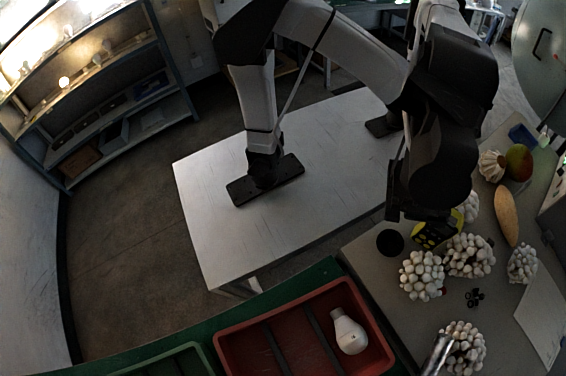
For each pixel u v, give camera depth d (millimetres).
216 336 366
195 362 379
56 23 872
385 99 279
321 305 428
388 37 2576
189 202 587
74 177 1599
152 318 1100
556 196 362
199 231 542
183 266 1261
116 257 1311
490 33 1463
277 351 377
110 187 1635
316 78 2075
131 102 1515
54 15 812
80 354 923
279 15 207
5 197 834
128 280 1225
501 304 356
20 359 435
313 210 544
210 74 2086
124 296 1170
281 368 359
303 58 2009
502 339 310
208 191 599
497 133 621
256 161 468
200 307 1132
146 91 1510
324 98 1902
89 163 1626
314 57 2026
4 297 556
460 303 385
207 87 2171
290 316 422
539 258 381
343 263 512
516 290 361
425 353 346
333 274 462
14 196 935
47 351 674
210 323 427
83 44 1161
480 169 533
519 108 1765
